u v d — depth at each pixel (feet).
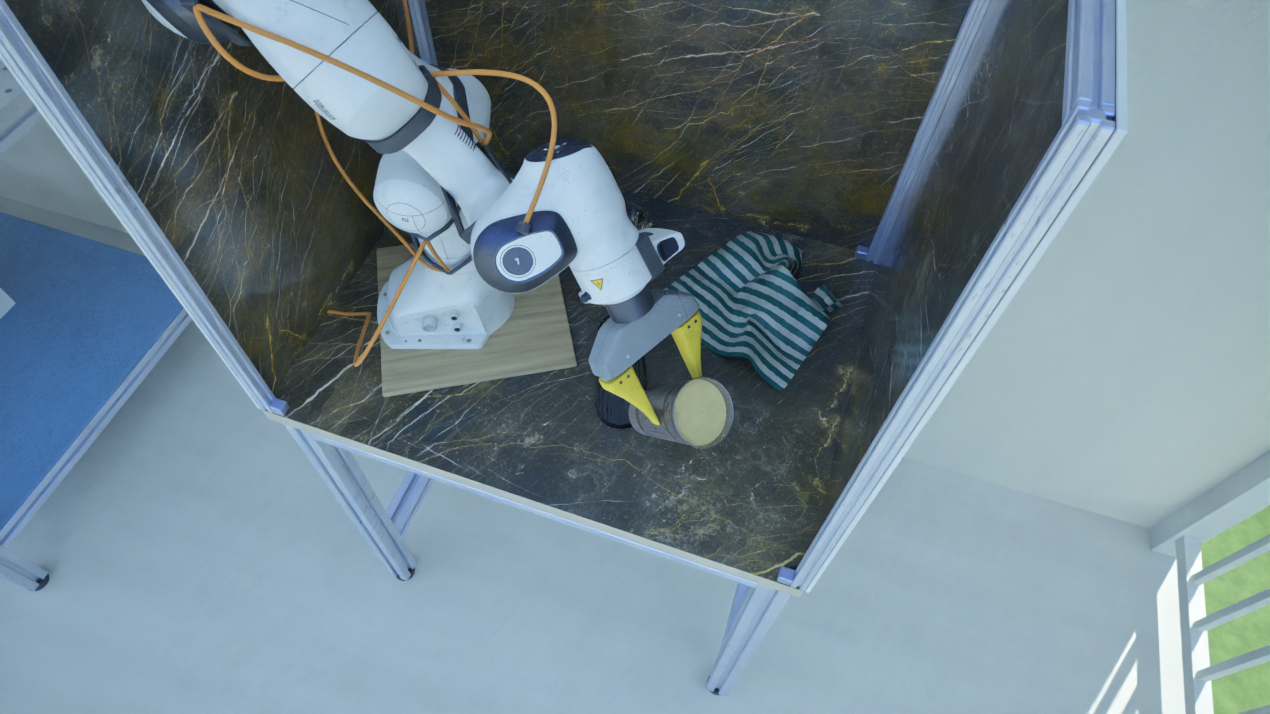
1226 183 3.970
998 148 2.254
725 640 5.046
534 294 4.385
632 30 3.964
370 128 2.522
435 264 3.807
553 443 3.916
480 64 4.465
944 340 1.931
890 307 3.482
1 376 6.281
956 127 3.133
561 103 4.497
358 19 2.359
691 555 3.635
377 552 5.734
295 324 4.061
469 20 4.246
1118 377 5.297
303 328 4.140
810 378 4.156
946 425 6.337
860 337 4.293
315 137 3.779
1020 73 2.259
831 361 4.217
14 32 2.244
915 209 3.617
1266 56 3.449
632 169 4.725
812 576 3.365
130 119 2.758
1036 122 1.917
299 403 4.012
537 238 2.711
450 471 3.821
